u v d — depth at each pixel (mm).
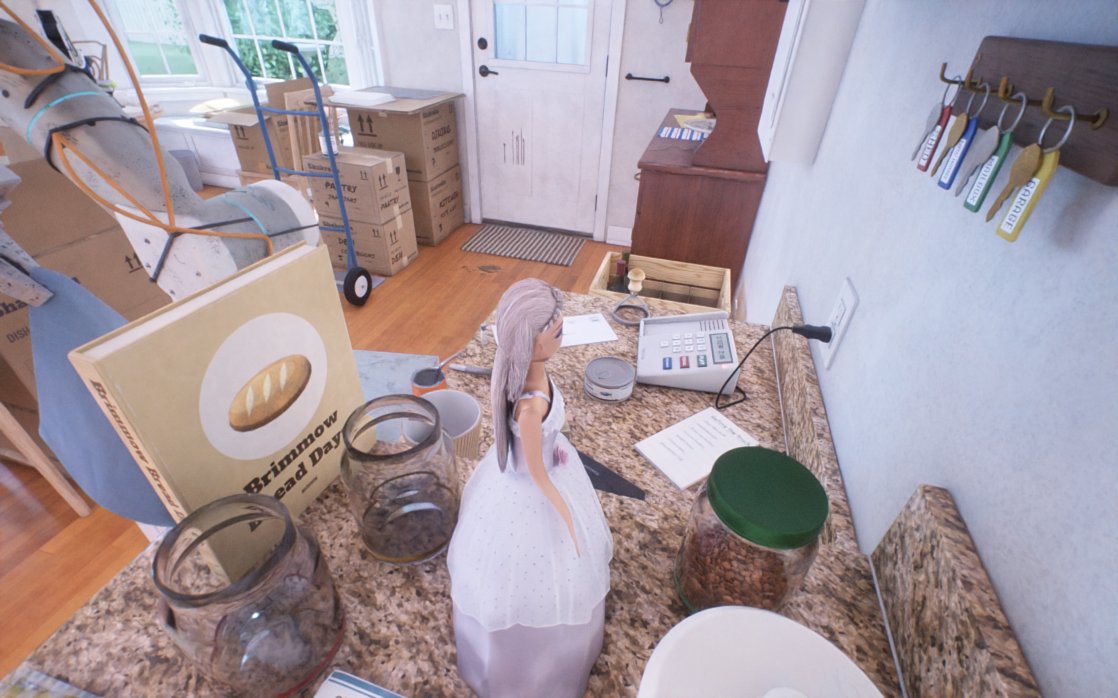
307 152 2899
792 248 1119
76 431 370
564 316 1076
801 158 1073
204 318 330
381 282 2768
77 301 333
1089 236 304
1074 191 322
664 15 2617
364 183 2547
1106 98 290
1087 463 275
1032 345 333
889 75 708
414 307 2569
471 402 678
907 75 641
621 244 3351
